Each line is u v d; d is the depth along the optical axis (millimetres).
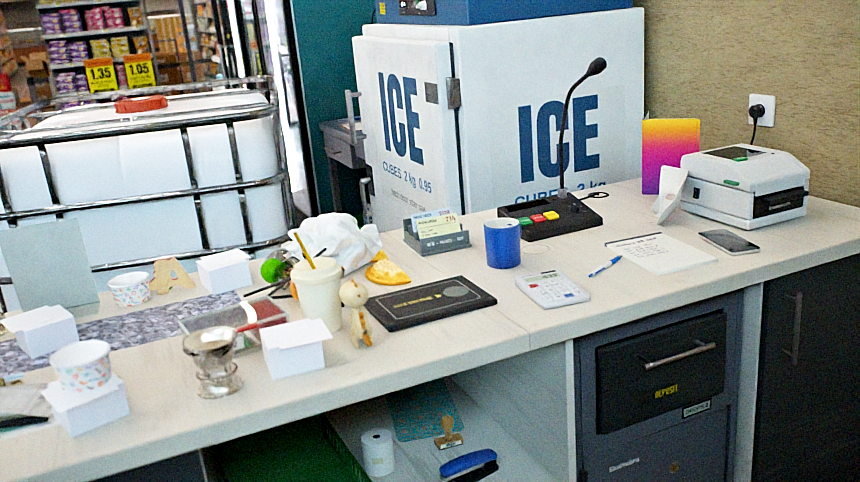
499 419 1811
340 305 1436
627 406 1584
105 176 2421
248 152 2502
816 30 1893
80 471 1092
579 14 2304
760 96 2083
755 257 1609
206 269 1656
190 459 1178
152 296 1689
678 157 2056
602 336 1526
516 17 2247
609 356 1526
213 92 3361
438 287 1561
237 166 2471
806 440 1812
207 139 2478
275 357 1262
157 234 2507
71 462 1086
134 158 2433
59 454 1108
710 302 1627
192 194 2457
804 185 1793
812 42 1911
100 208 2446
